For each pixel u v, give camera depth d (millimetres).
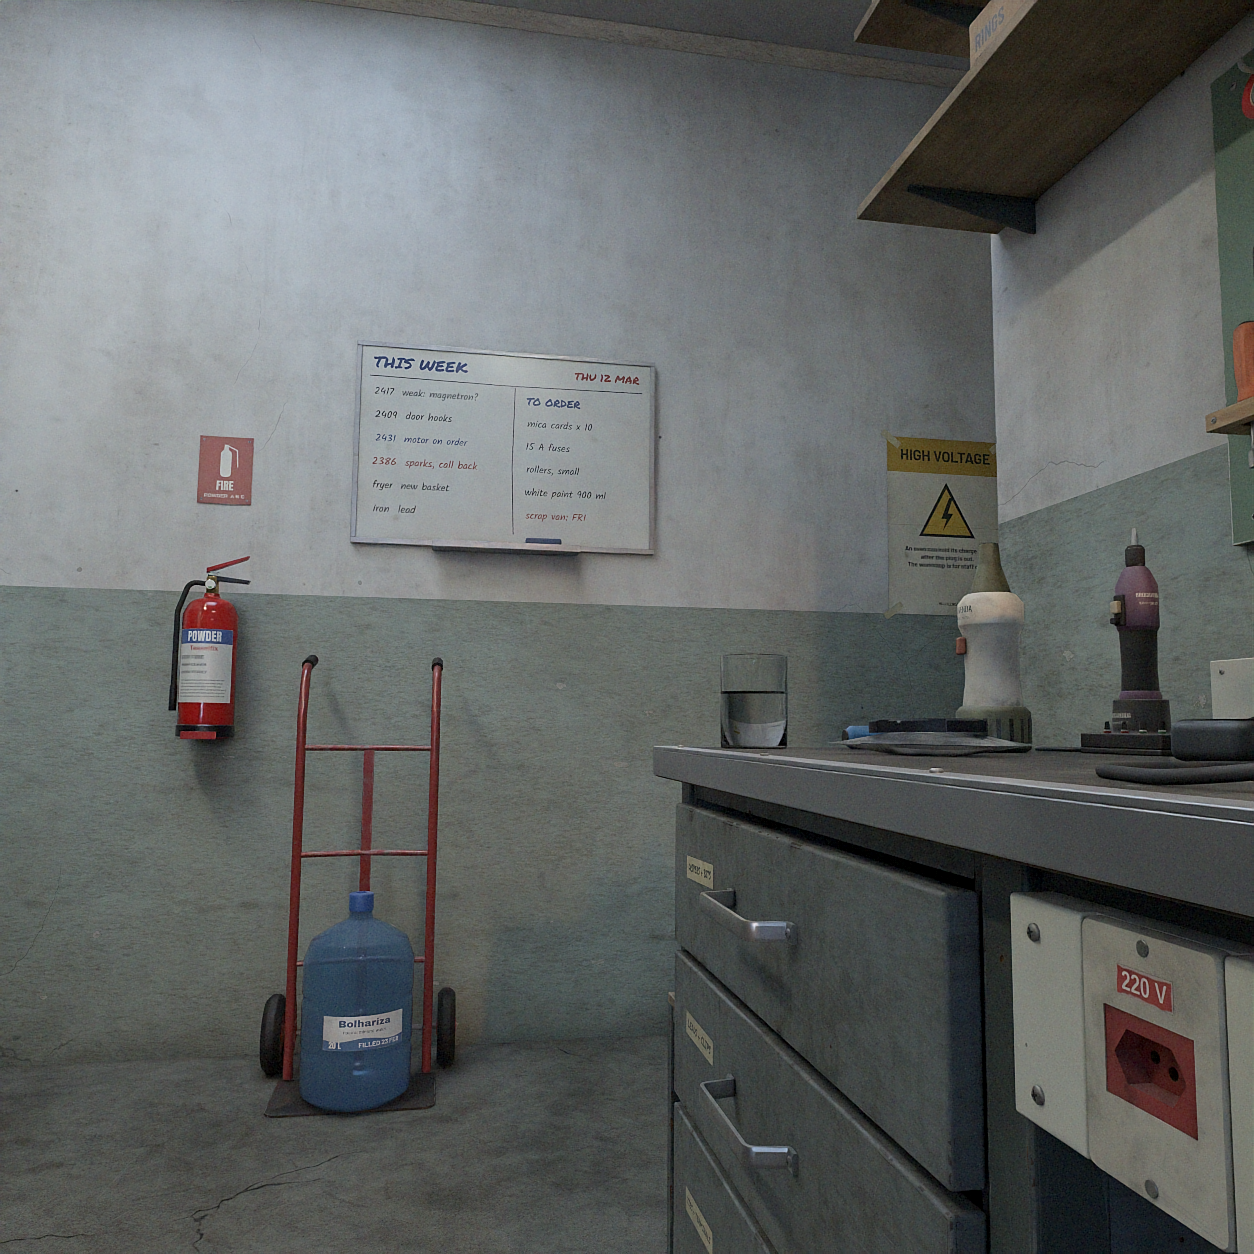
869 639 3279
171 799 2846
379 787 2953
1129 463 1495
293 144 3081
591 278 3218
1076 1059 407
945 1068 503
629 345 3220
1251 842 304
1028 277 1770
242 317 3005
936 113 1527
